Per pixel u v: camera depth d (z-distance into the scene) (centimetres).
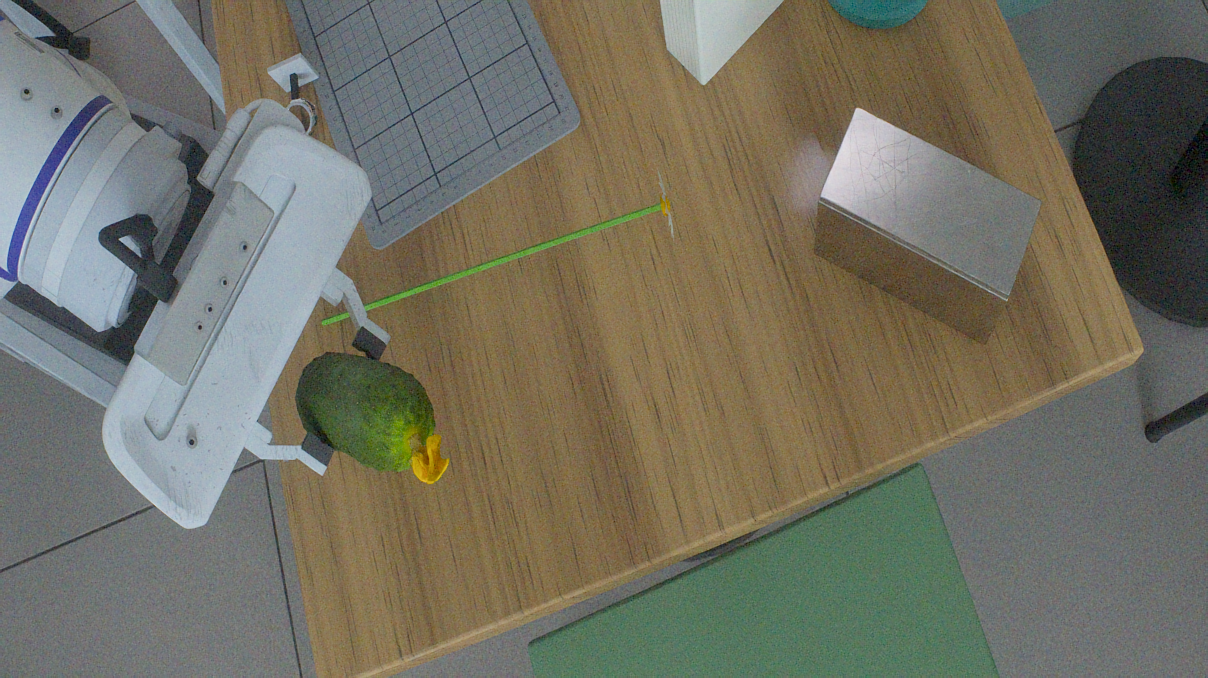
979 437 141.5
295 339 58.7
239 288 57.7
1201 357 140.3
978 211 63.9
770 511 68.2
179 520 55.6
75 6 182.0
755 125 75.6
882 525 95.2
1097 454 138.8
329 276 59.7
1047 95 153.6
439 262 75.8
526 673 140.6
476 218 76.3
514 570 69.2
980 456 140.8
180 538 151.7
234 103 81.8
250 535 150.5
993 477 139.8
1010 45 74.9
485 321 74.1
